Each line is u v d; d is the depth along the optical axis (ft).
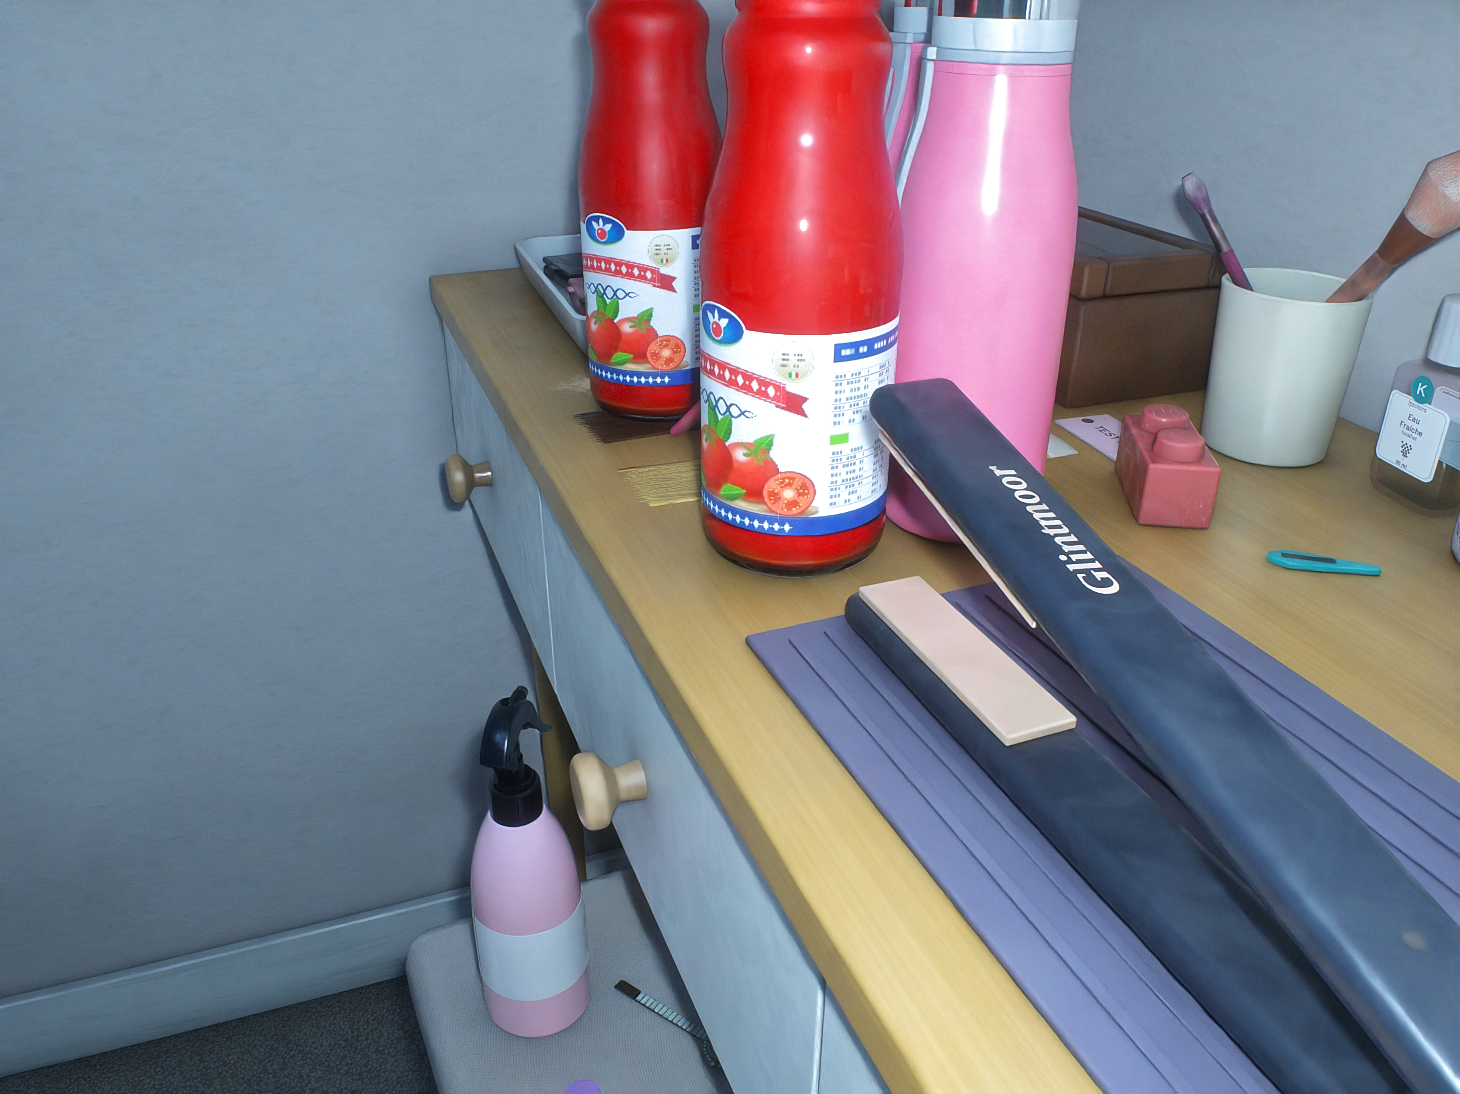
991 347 1.421
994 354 1.426
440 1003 2.067
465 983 2.101
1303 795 0.790
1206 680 0.874
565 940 1.911
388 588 3.332
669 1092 1.896
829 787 1.106
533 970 1.901
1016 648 1.304
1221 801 0.788
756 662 1.305
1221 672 0.884
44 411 2.768
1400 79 1.832
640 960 2.157
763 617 1.395
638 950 2.179
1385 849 0.759
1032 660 1.281
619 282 1.845
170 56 2.540
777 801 1.087
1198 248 2.072
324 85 2.690
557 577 1.979
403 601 3.368
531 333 2.471
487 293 2.778
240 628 3.213
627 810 1.747
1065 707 1.206
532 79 2.863
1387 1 1.826
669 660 1.309
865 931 0.938
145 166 2.620
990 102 1.315
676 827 1.466
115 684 3.143
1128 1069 0.801
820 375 1.332
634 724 1.597
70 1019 3.512
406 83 2.757
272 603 3.217
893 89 1.680
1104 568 0.972
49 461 2.823
